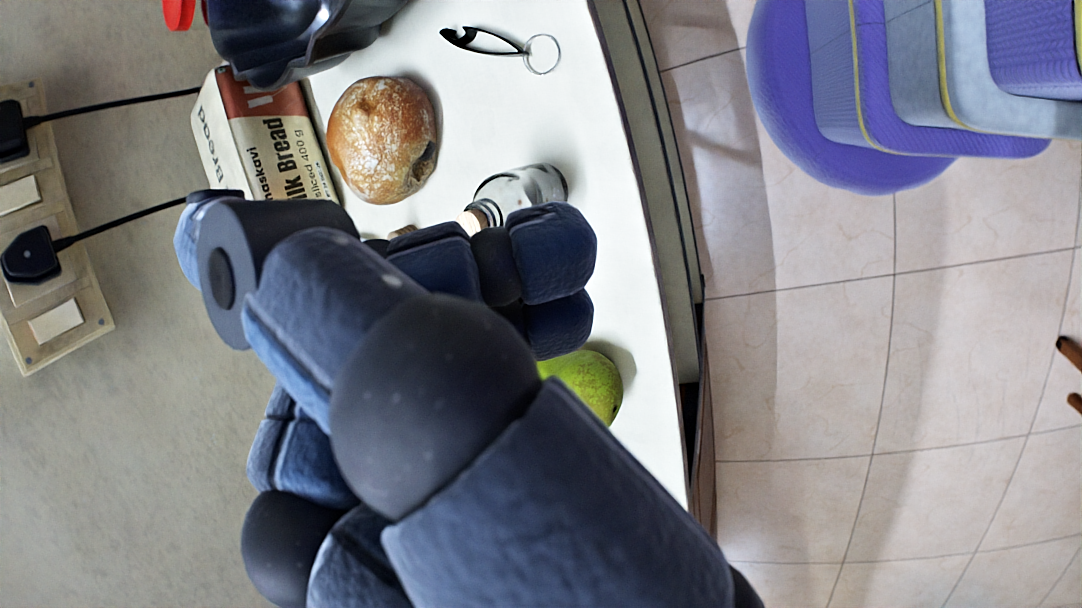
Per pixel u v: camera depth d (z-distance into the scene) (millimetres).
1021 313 546
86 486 214
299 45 275
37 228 174
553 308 79
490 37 229
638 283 253
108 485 232
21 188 167
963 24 181
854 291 799
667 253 570
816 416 968
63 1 186
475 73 244
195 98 337
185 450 308
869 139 390
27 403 179
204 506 314
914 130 337
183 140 328
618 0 450
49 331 190
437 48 248
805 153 636
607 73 208
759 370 1012
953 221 602
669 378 269
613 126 219
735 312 988
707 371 933
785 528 1163
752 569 1313
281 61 250
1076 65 88
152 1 274
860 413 891
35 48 172
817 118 574
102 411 241
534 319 78
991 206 532
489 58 235
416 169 278
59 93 202
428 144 266
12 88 150
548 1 203
